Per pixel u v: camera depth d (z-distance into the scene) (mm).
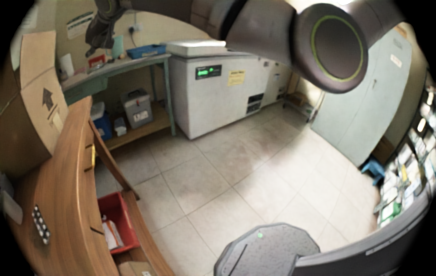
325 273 206
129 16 850
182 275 542
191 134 1302
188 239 728
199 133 1361
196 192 986
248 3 93
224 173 1128
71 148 215
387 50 384
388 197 535
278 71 1663
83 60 811
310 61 100
